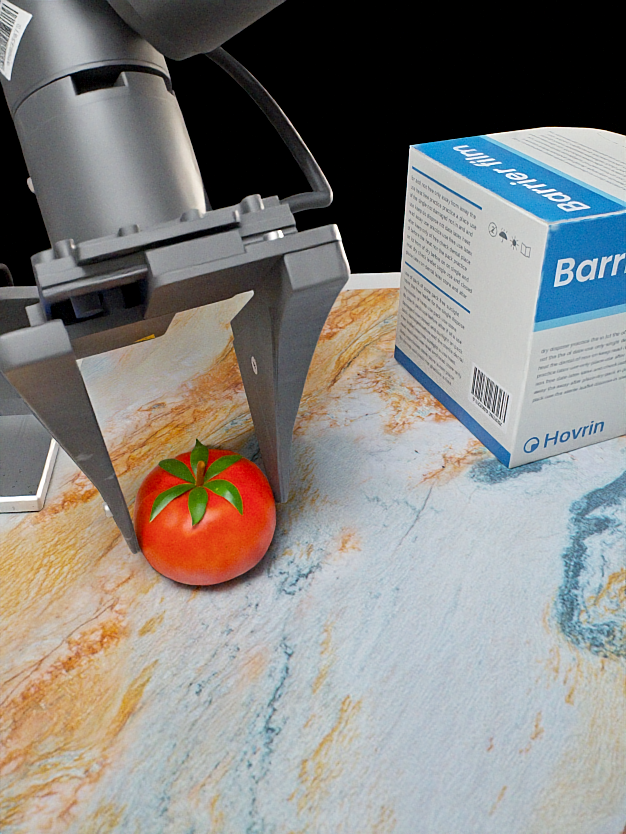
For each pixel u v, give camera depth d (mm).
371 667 307
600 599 335
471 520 375
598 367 392
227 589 339
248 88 330
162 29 257
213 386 467
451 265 410
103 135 267
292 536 366
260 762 275
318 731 285
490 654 312
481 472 403
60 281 245
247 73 331
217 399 456
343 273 262
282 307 272
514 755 277
